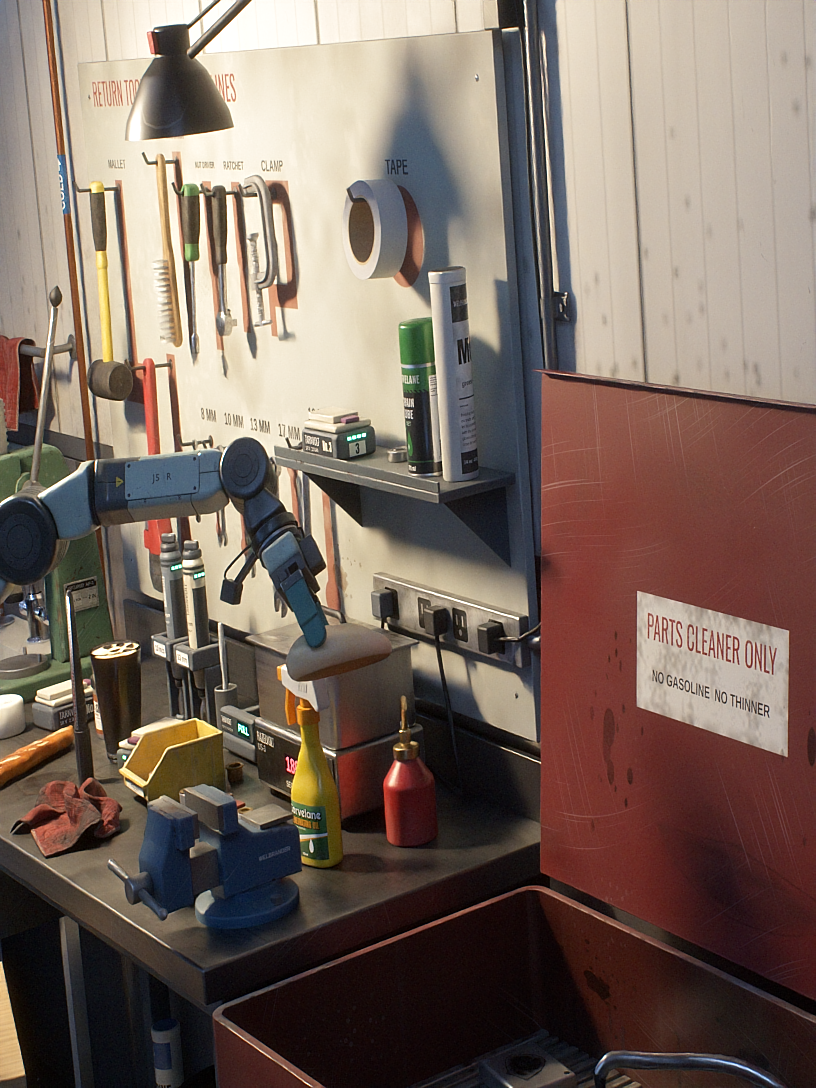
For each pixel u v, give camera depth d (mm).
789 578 2727
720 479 2826
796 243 2735
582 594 3089
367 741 3431
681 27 2863
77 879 3363
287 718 3311
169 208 4109
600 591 3054
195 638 3916
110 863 3143
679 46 2871
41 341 4795
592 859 3106
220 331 3887
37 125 4650
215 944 3068
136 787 3626
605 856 3080
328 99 3570
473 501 3261
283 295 3787
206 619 3917
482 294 3272
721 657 2844
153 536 4198
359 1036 3052
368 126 3478
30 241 4769
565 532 3115
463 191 3278
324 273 3658
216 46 3937
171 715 4052
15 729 4080
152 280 4213
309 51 3600
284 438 3855
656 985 2970
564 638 3132
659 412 2922
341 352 3647
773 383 2806
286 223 3743
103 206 4251
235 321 3897
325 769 3277
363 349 3585
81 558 4341
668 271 2952
